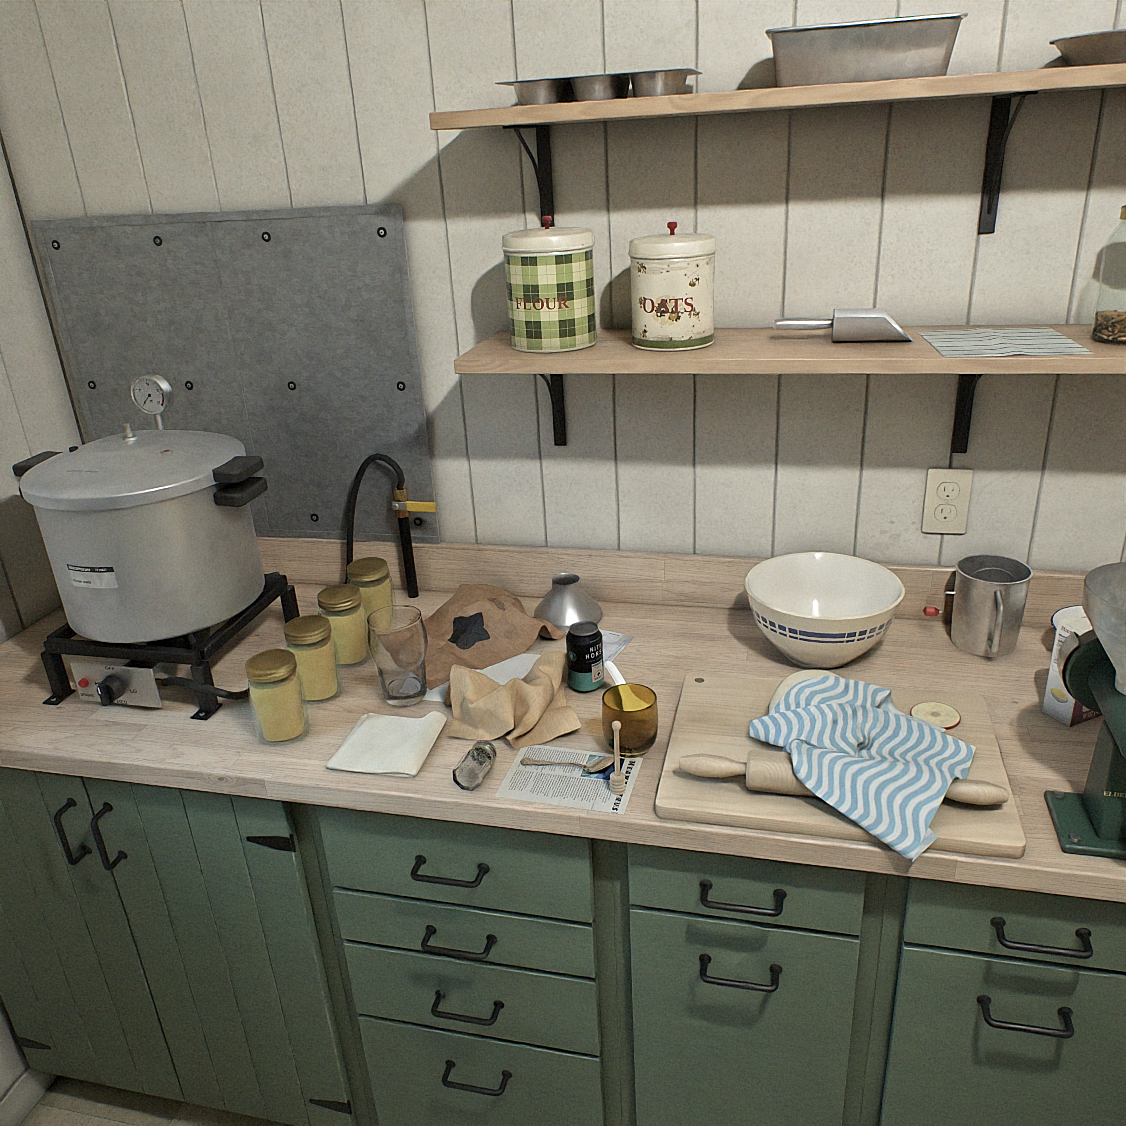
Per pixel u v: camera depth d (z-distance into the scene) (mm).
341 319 1706
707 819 1207
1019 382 1490
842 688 1313
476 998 1474
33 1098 1916
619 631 1693
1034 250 1410
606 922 1369
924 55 1197
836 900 1229
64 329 1852
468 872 1367
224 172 1659
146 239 1733
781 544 1695
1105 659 1146
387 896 1435
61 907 1633
